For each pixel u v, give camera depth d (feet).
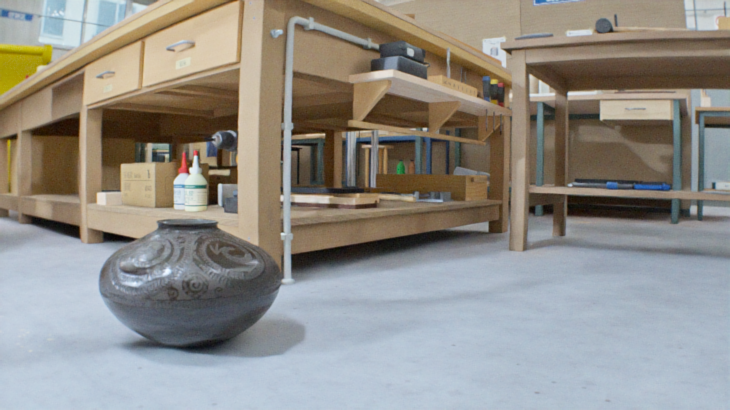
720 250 5.388
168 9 3.765
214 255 2.101
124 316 1.968
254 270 2.169
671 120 9.031
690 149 10.856
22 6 17.037
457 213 6.180
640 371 1.930
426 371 2.051
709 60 4.889
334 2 3.757
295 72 4.086
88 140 5.277
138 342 2.229
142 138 11.350
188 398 1.680
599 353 2.195
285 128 3.598
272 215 3.592
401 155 15.642
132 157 9.566
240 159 3.555
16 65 10.201
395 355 2.246
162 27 4.165
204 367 1.996
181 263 1.996
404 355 2.247
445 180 7.064
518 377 1.962
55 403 1.471
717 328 2.414
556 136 6.926
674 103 8.926
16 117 7.297
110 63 4.725
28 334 2.130
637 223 9.149
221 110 6.501
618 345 2.288
